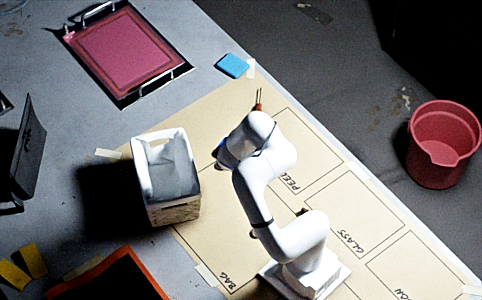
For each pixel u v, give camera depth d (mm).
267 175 2070
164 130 2482
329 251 2324
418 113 3554
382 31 4137
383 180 3645
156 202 2342
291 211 2500
